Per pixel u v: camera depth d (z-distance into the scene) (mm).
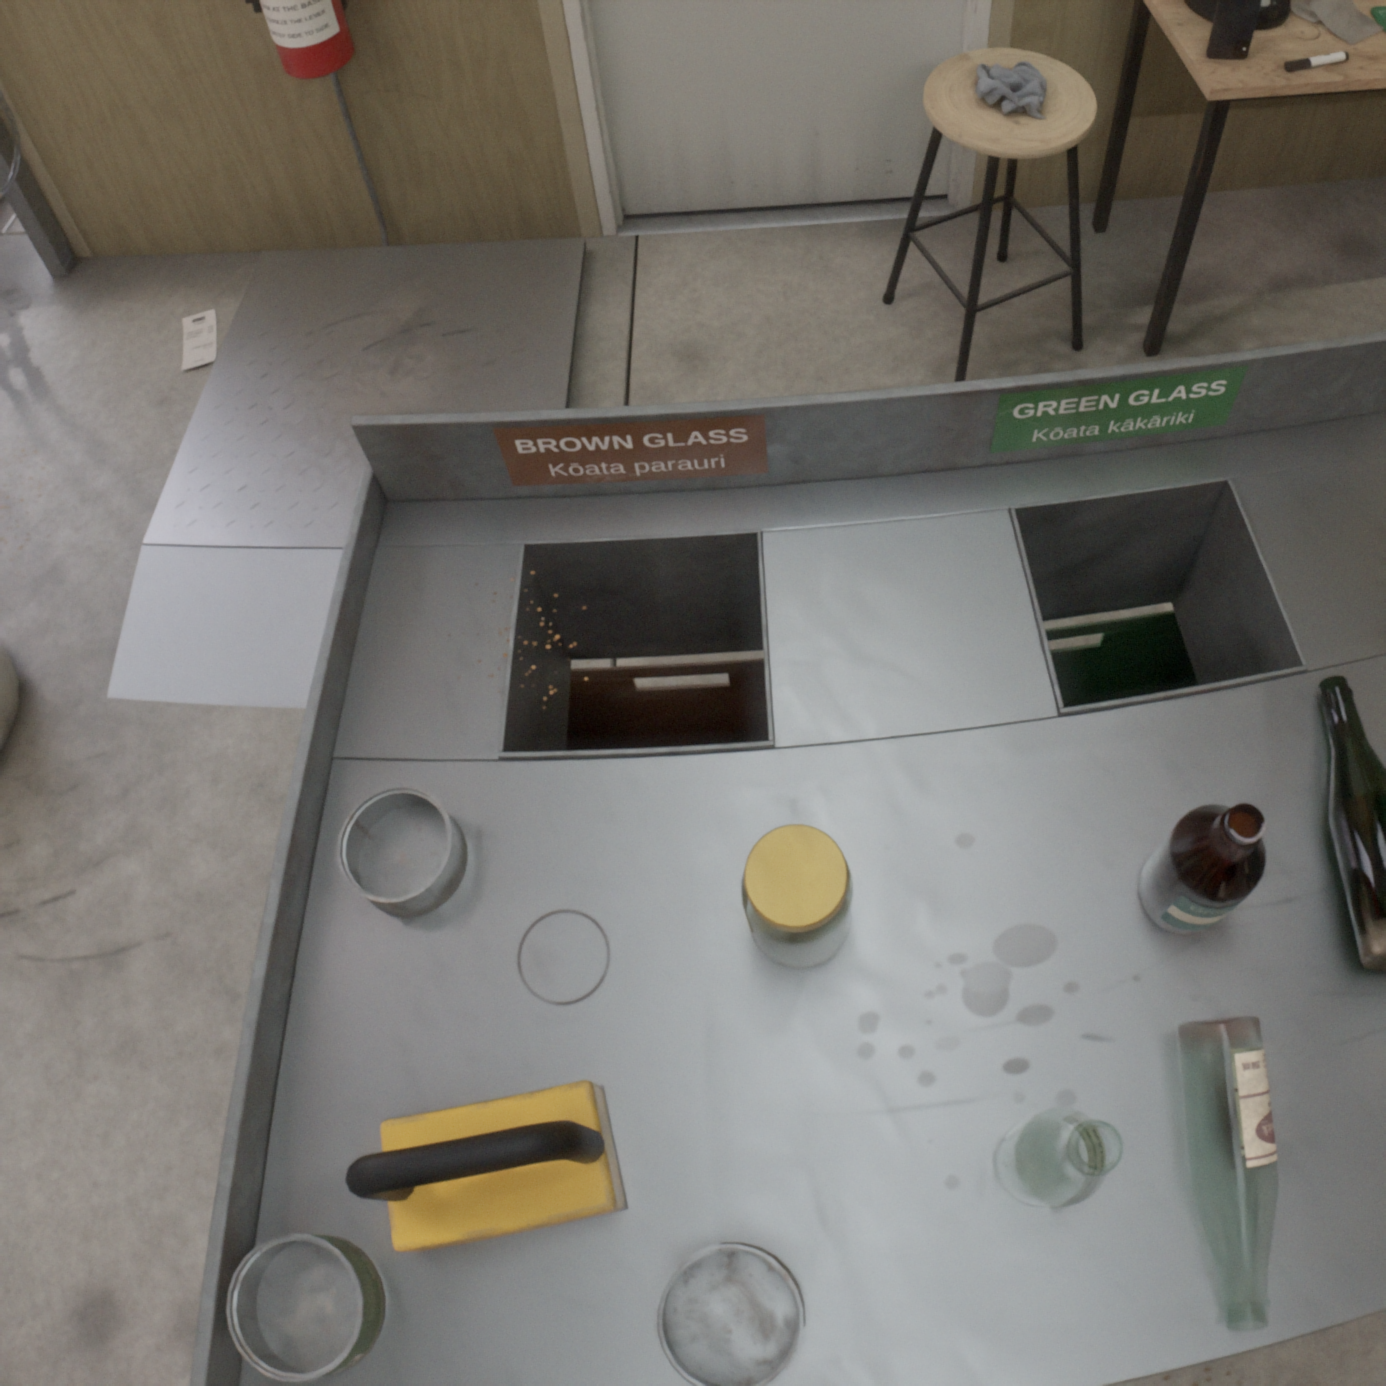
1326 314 2250
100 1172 934
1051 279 2054
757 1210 491
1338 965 593
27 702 1484
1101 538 977
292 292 2253
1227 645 933
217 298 2309
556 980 607
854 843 692
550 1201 462
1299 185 2617
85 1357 741
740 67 2328
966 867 675
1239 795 704
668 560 928
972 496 944
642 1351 420
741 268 2413
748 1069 563
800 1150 521
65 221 2334
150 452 1943
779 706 782
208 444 1903
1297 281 2338
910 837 694
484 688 788
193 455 1879
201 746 1465
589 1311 437
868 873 673
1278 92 1730
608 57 2283
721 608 989
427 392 2034
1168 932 626
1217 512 962
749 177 2511
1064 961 616
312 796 684
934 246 2466
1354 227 2480
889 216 2550
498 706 776
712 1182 504
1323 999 576
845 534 914
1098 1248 464
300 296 2244
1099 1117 530
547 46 2179
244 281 2358
